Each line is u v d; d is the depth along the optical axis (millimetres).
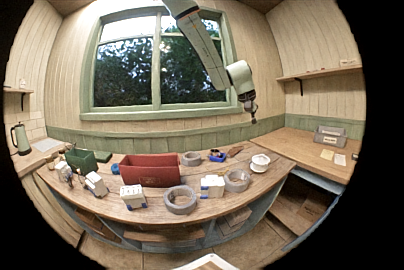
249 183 301
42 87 374
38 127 285
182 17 190
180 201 267
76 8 409
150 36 709
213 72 303
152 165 429
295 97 736
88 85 612
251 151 569
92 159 349
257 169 347
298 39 526
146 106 713
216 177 314
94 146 565
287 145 484
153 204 243
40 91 346
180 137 679
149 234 239
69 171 212
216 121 723
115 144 601
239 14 770
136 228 258
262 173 333
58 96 478
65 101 503
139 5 597
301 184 381
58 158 277
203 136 706
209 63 284
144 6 606
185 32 228
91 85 627
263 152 518
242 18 775
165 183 341
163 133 653
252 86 298
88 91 616
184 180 393
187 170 472
